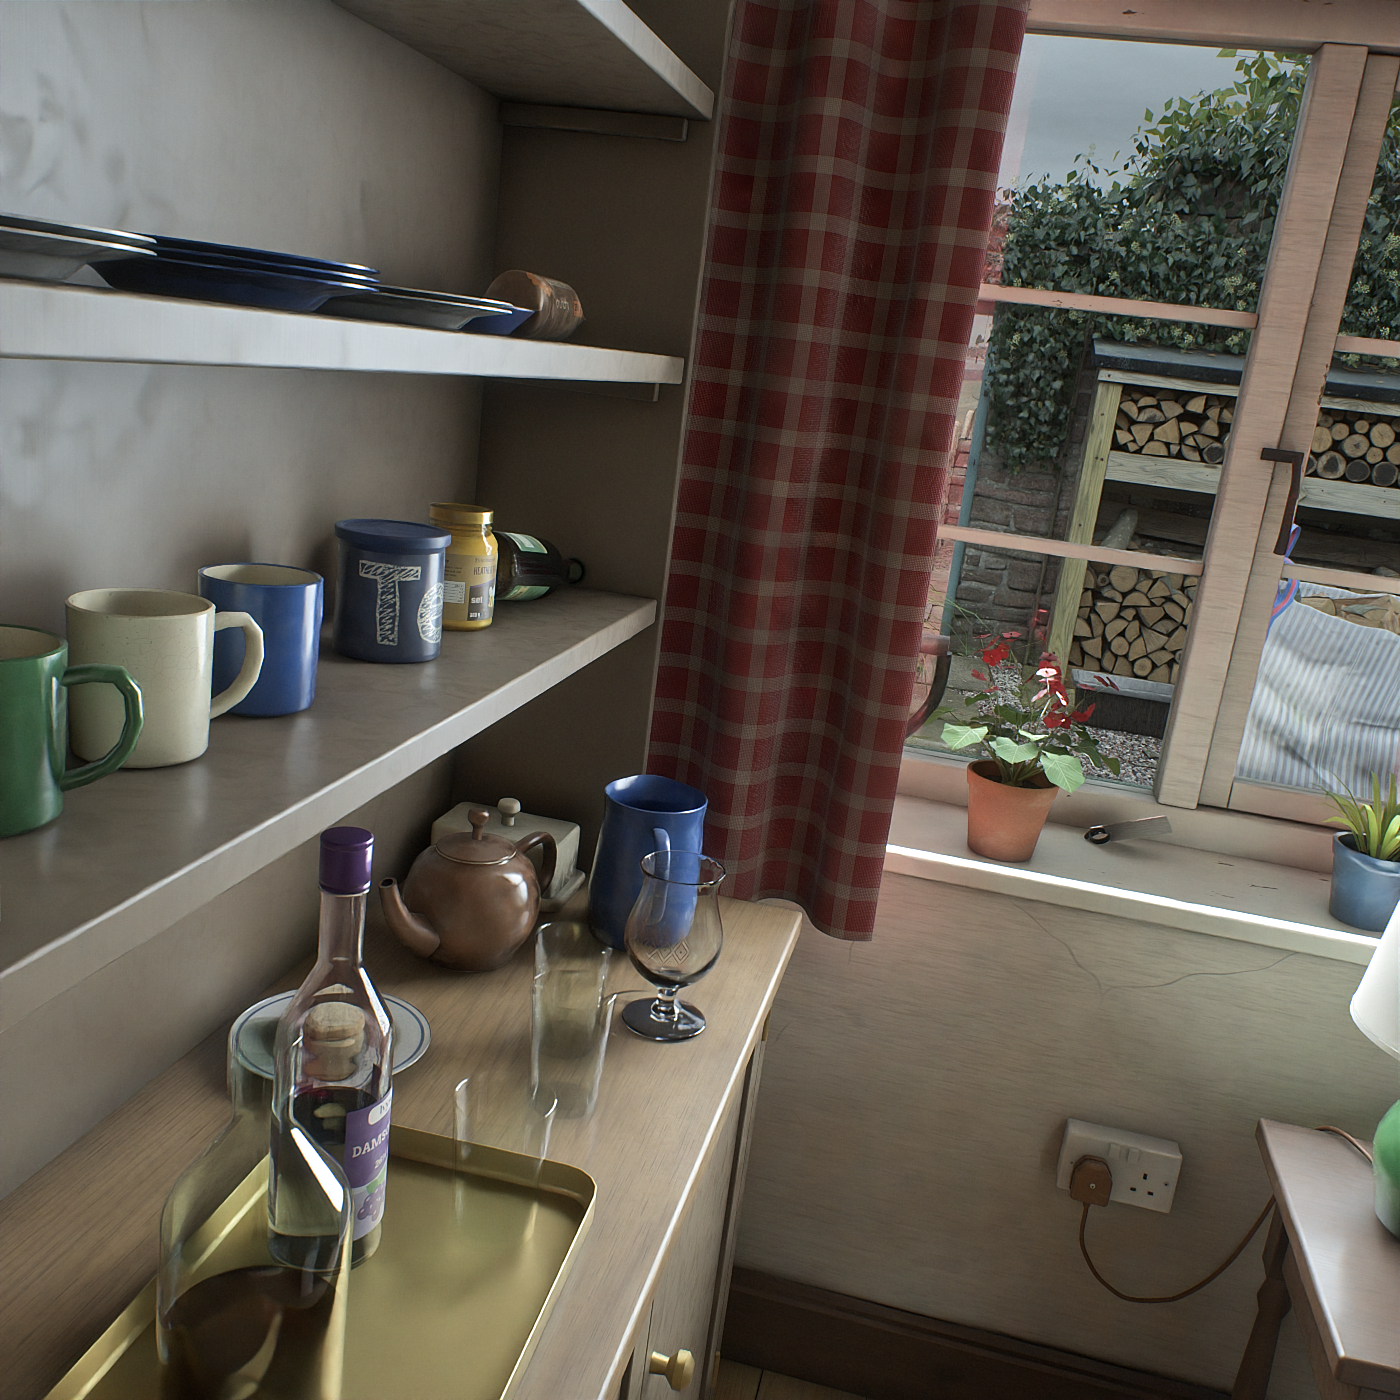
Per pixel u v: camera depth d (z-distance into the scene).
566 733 1.560
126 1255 0.872
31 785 0.653
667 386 1.442
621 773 1.555
